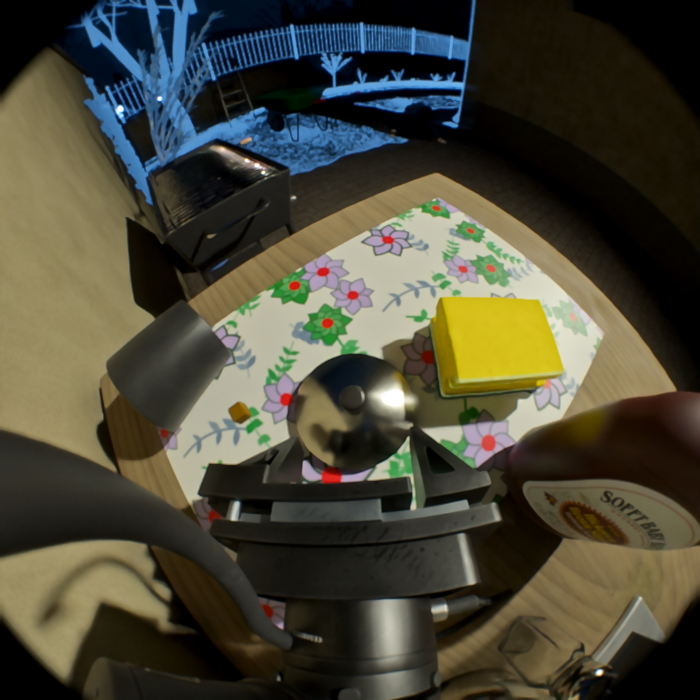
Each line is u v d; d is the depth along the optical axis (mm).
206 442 194
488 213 298
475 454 176
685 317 1025
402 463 179
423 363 211
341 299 243
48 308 192
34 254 178
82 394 206
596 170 1341
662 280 1210
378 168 1806
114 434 200
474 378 158
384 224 289
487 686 64
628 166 1012
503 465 169
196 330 168
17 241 141
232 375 218
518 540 142
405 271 254
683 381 821
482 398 194
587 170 1427
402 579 58
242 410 54
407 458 180
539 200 1606
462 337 171
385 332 225
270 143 2319
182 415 173
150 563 152
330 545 68
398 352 216
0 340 102
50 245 221
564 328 214
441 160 1877
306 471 181
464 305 182
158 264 940
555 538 136
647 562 91
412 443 131
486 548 144
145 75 453
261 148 2269
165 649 86
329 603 56
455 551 62
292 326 234
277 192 474
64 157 296
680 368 864
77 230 323
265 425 198
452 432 185
